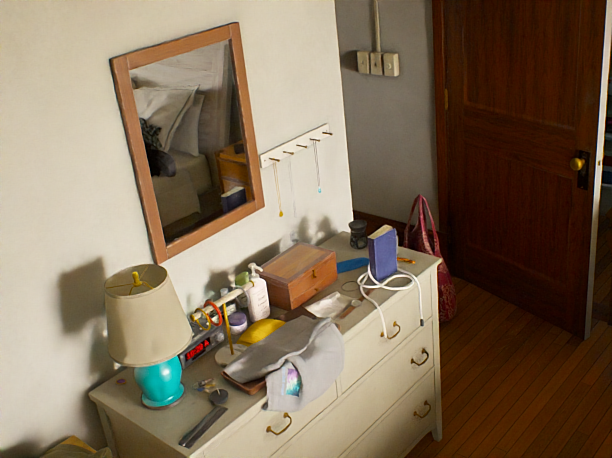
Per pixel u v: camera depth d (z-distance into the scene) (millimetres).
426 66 3855
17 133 1923
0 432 2071
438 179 4067
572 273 3517
